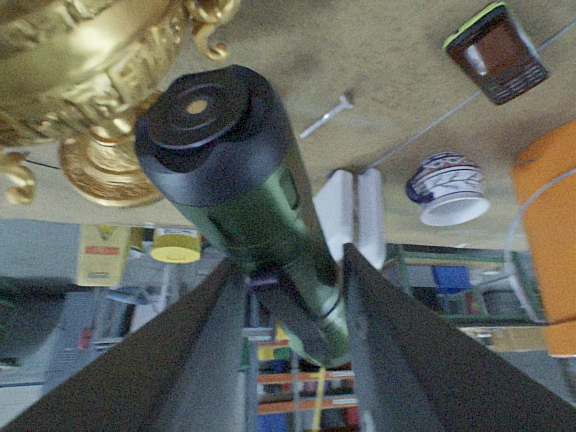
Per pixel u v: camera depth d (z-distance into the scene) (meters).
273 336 2.132
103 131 0.242
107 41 0.125
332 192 0.492
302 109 0.391
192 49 0.313
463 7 0.292
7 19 0.100
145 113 0.056
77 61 0.121
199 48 0.191
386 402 0.064
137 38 0.134
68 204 0.558
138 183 0.266
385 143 0.457
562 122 0.440
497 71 0.336
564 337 0.382
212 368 0.068
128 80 0.142
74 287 3.928
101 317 2.354
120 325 3.912
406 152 0.479
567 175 0.407
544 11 0.301
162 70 0.159
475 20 0.291
